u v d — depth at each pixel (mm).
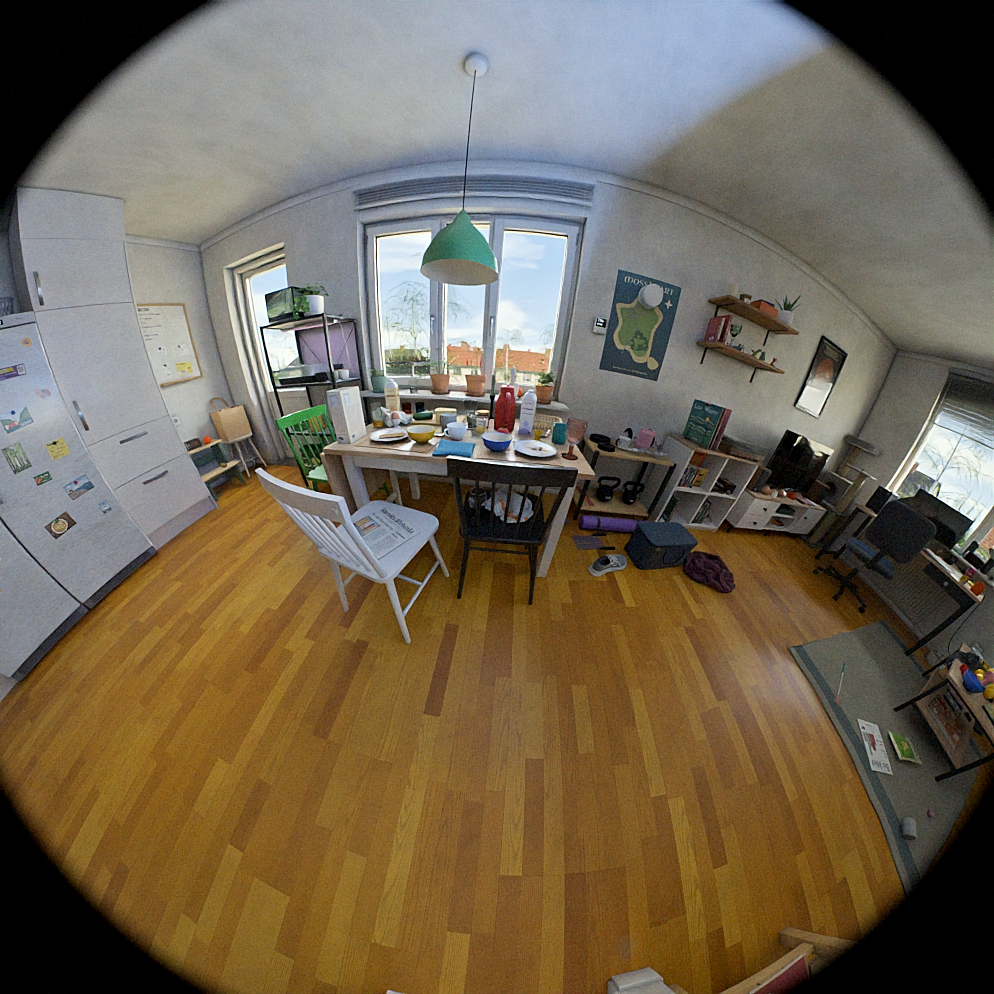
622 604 1127
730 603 1097
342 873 216
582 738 616
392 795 431
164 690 408
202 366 1348
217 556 1049
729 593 1163
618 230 966
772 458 1433
